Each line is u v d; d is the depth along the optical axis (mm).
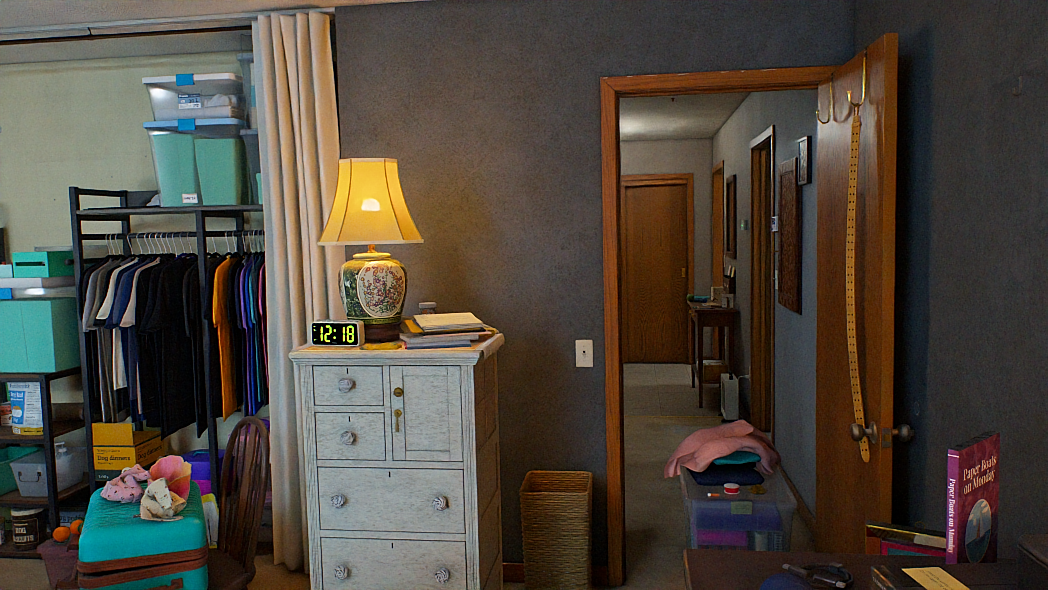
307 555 3467
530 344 3301
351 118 3322
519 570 3377
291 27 3277
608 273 3220
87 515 2402
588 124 3194
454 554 2495
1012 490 1798
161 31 3425
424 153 3293
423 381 2467
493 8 3206
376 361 2459
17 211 4266
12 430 3831
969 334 2018
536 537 3049
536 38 3193
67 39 3485
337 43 3303
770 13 3066
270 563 3646
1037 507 1686
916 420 2409
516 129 3234
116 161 4165
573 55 3179
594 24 3158
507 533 3382
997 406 1867
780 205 4421
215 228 4123
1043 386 1655
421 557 2510
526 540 3060
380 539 2525
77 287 3741
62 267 3749
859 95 2513
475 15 3218
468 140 3264
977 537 1047
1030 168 1697
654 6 3122
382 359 2450
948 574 902
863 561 1126
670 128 7595
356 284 2613
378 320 2649
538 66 3201
